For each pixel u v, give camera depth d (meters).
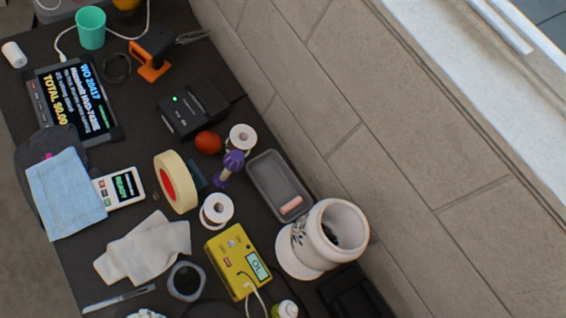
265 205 1.091
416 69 0.756
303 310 0.984
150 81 1.210
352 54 0.878
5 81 1.162
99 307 0.930
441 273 0.877
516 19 0.700
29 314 1.554
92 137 1.098
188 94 1.149
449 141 0.750
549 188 0.607
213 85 1.163
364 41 0.838
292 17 1.003
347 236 0.941
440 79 0.695
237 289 0.936
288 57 1.071
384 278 1.049
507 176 0.679
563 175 0.620
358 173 0.994
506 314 0.774
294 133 1.170
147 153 1.116
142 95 1.196
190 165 1.090
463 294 0.846
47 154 1.051
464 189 0.758
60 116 1.114
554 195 0.604
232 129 1.112
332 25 0.898
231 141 1.115
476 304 0.826
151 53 1.084
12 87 1.156
